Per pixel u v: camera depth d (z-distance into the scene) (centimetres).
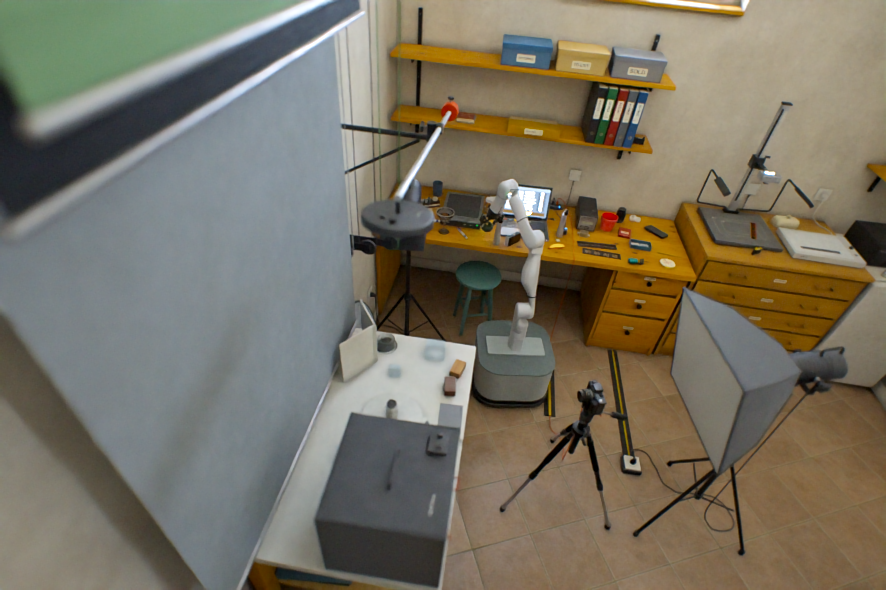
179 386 98.7
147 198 81.4
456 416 202.1
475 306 365.2
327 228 173.5
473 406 293.8
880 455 288.0
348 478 139.4
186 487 107.1
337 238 186.7
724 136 297.3
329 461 182.5
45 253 64.2
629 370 326.2
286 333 150.5
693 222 307.6
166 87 69.3
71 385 71.7
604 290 311.4
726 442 163.0
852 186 305.4
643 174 320.3
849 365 314.9
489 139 320.4
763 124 289.6
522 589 217.9
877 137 285.0
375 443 148.7
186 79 73.3
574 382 314.4
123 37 49.5
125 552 112.2
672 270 289.5
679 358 198.5
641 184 325.0
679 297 302.2
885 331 293.7
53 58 42.4
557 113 303.1
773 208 322.2
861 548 243.7
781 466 277.4
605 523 244.0
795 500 261.4
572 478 261.8
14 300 60.9
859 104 275.2
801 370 168.4
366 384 211.8
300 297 157.6
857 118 280.0
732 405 153.5
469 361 226.6
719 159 306.7
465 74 296.2
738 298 295.9
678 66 276.4
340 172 178.3
